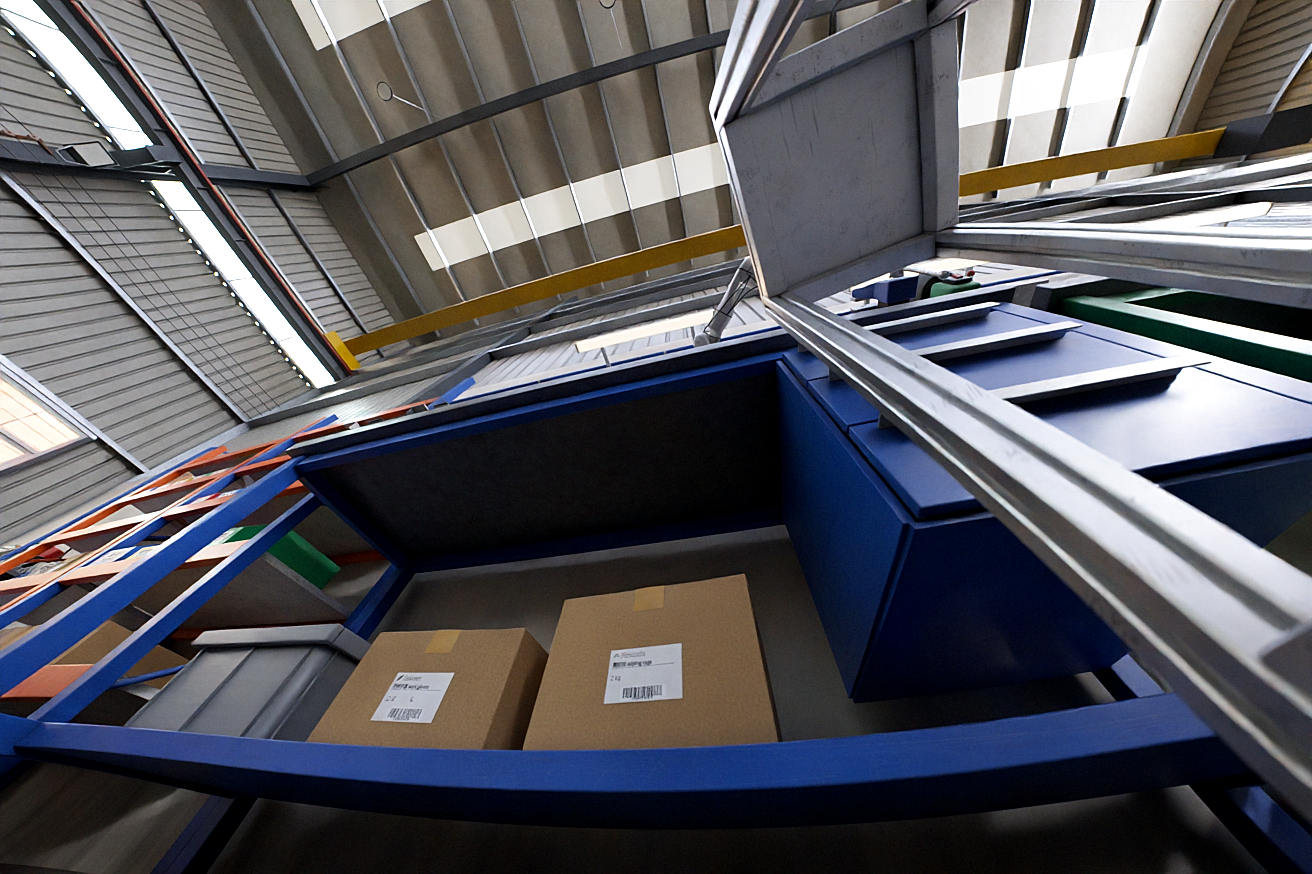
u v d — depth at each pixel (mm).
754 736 307
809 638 734
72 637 472
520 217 8882
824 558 575
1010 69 6746
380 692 429
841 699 625
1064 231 321
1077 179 7728
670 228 9289
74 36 3974
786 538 976
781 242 539
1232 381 301
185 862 531
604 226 9155
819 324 381
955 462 191
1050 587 339
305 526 1258
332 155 7606
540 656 510
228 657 526
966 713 556
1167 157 5099
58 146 4177
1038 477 140
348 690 437
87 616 491
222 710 440
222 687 475
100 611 506
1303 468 235
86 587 1040
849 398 456
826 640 721
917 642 413
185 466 1909
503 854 541
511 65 7119
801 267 560
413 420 826
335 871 553
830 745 252
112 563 935
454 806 392
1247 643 77
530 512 1016
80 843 658
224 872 573
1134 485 120
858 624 454
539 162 8224
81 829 682
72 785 778
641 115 7830
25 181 3884
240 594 980
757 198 474
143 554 953
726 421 812
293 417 5876
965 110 7313
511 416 756
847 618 500
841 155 468
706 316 1845
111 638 727
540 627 918
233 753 343
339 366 7421
